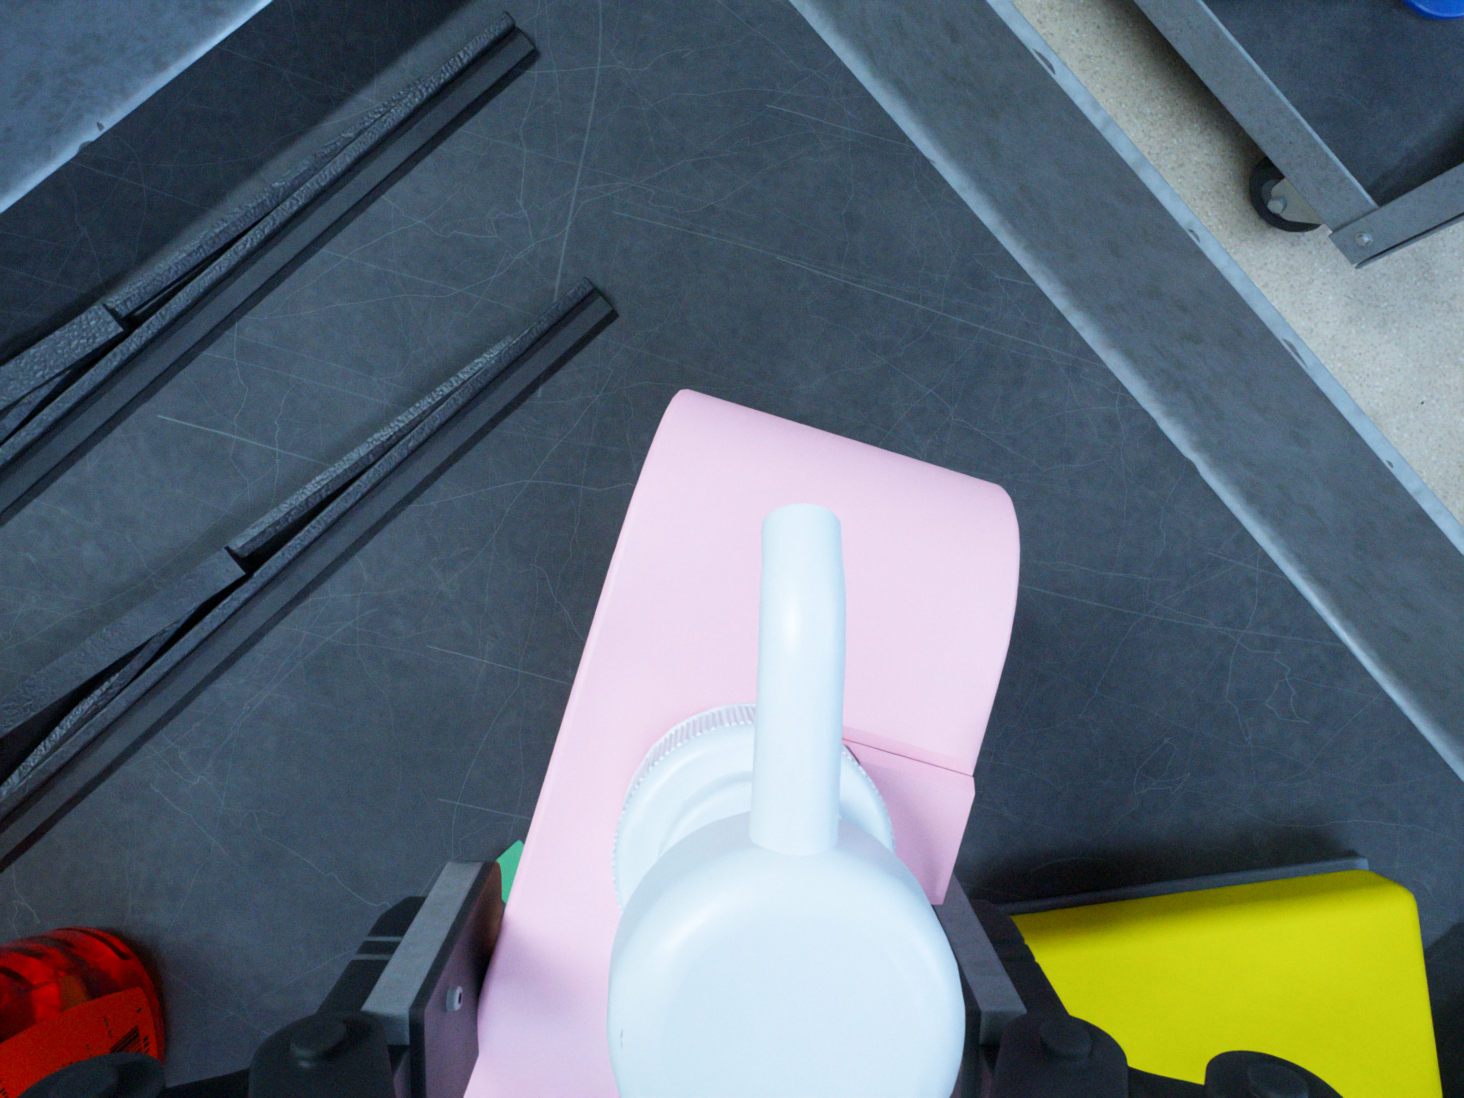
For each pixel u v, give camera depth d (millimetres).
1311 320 1090
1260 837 250
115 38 227
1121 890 245
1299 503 231
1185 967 224
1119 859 248
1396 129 959
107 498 238
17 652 236
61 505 237
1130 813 248
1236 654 251
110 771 236
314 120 244
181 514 239
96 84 233
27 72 218
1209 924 225
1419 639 230
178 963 235
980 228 251
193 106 242
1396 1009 226
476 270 244
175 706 237
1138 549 251
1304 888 234
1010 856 246
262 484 240
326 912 237
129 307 233
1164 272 211
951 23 209
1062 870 247
